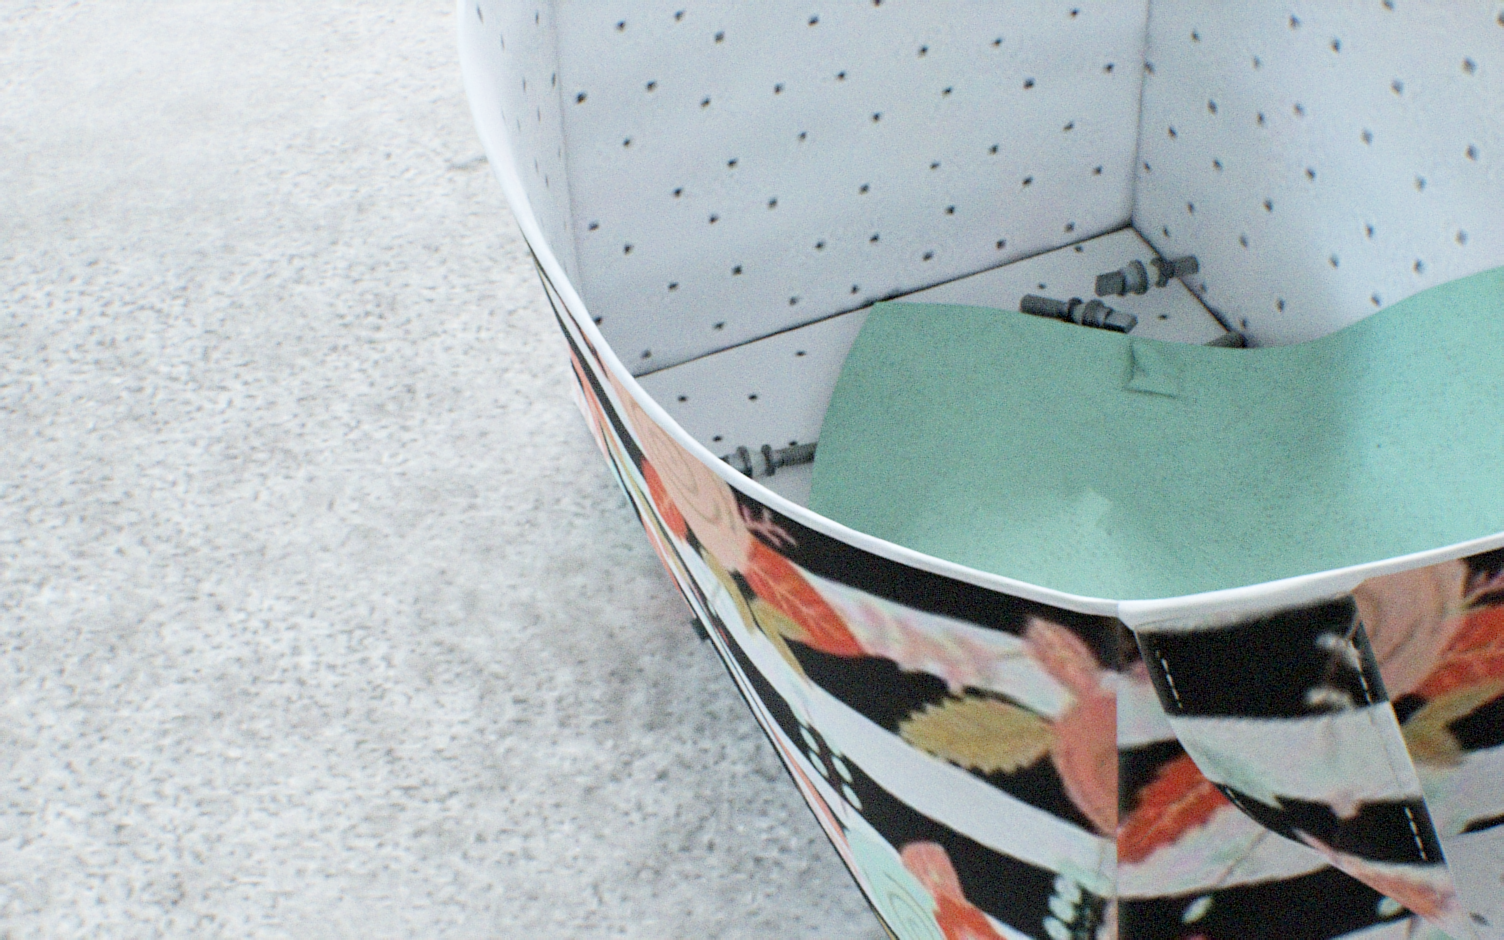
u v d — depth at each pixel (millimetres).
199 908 738
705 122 828
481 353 897
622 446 659
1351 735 528
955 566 533
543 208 750
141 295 926
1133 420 840
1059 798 561
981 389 847
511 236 940
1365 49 791
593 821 753
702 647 798
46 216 960
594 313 853
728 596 616
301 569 829
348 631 809
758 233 863
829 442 837
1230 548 803
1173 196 890
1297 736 529
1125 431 836
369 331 907
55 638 812
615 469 827
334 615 814
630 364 874
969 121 869
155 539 841
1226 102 849
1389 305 809
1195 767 549
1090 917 577
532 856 746
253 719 786
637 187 829
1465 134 769
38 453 871
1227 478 822
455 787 764
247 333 909
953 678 556
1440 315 785
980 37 852
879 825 624
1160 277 885
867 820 630
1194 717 531
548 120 774
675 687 788
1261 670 525
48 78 1020
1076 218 911
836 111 847
